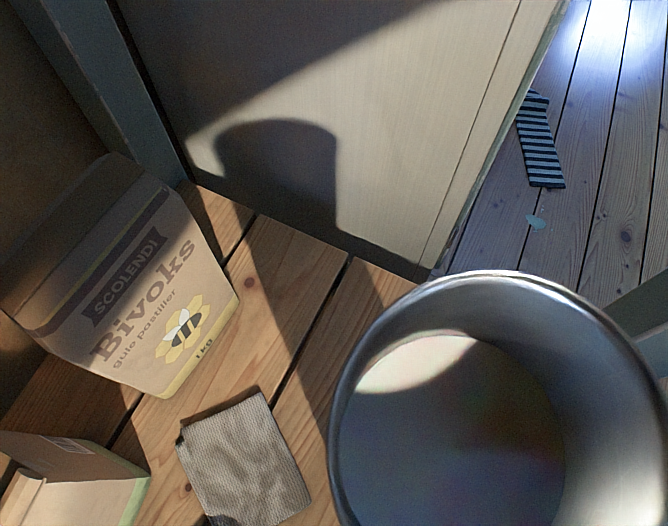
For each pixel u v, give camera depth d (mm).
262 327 433
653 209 780
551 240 747
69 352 237
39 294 223
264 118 444
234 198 651
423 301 134
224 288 388
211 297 371
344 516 104
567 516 146
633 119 886
